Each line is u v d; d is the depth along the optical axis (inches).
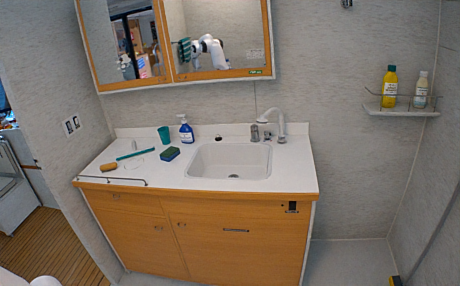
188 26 39.76
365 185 53.89
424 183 43.05
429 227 39.42
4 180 81.64
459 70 29.65
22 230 81.08
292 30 41.33
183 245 49.32
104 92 50.03
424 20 33.69
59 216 87.71
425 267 38.38
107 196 46.86
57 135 44.17
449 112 33.89
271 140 50.41
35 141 38.84
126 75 46.83
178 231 47.19
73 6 44.98
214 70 42.95
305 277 56.35
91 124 54.21
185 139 53.32
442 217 32.75
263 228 41.84
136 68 45.65
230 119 53.10
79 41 48.40
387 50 38.59
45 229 81.30
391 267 52.48
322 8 38.08
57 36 42.05
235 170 50.94
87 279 61.72
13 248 72.34
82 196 50.84
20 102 35.27
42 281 18.85
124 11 40.21
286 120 50.47
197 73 43.95
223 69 42.49
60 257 69.13
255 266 48.16
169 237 48.93
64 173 45.91
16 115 35.94
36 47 37.40
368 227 60.09
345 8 37.03
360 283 51.23
